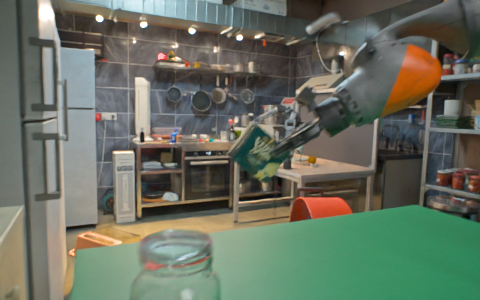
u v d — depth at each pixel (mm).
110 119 3996
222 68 4285
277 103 5032
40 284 1187
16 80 1093
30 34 1097
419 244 929
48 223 1222
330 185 3568
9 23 1068
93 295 630
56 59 1155
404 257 839
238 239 941
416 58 613
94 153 3328
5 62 1074
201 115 4515
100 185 4031
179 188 4035
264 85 4900
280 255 838
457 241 957
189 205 4353
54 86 1160
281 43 4955
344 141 3300
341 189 3463
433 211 1269
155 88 4205
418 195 3213
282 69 5009
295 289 673
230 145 4103
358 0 3957
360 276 734
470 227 1086
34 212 1155
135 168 4022
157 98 4229
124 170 3543
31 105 1116
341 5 4218
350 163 3233
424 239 969
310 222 1108
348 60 3682
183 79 4353
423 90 620
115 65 3966
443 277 735
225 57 4582
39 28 1109
